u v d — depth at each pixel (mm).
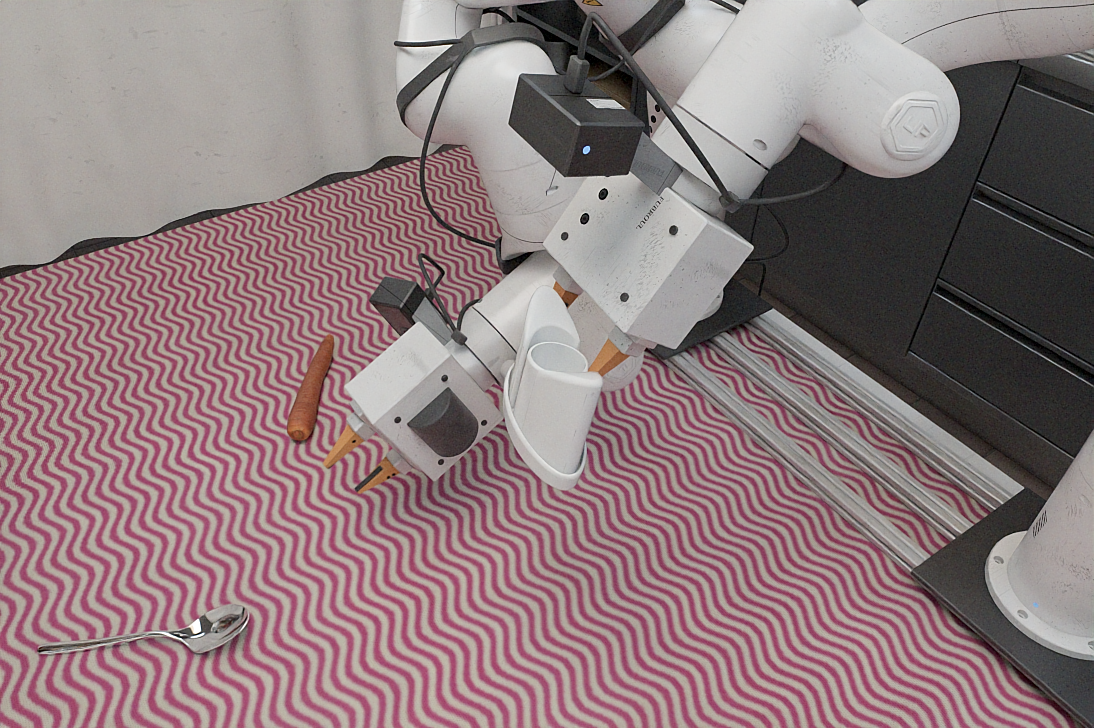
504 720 670
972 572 751
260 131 1194
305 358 995
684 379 973
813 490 849
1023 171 1592
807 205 2069
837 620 742
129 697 680
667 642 724
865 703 685
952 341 1866
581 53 455
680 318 552
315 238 1188
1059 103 1493
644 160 501
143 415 920
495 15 1287
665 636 728
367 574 771
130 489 842
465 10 698
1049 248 1605
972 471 851
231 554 785
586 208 571
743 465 878
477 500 838
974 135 1646
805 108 507
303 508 827
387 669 701
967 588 739
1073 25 527
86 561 777
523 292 728
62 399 937
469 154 1383
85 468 861
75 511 820
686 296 539
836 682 699
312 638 722
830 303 2127
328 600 750
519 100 474
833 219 2017
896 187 1837
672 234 515
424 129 682
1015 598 720
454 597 754
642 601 754
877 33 493
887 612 749
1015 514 802
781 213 2151
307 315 1056
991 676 705
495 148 644
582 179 691
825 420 901
